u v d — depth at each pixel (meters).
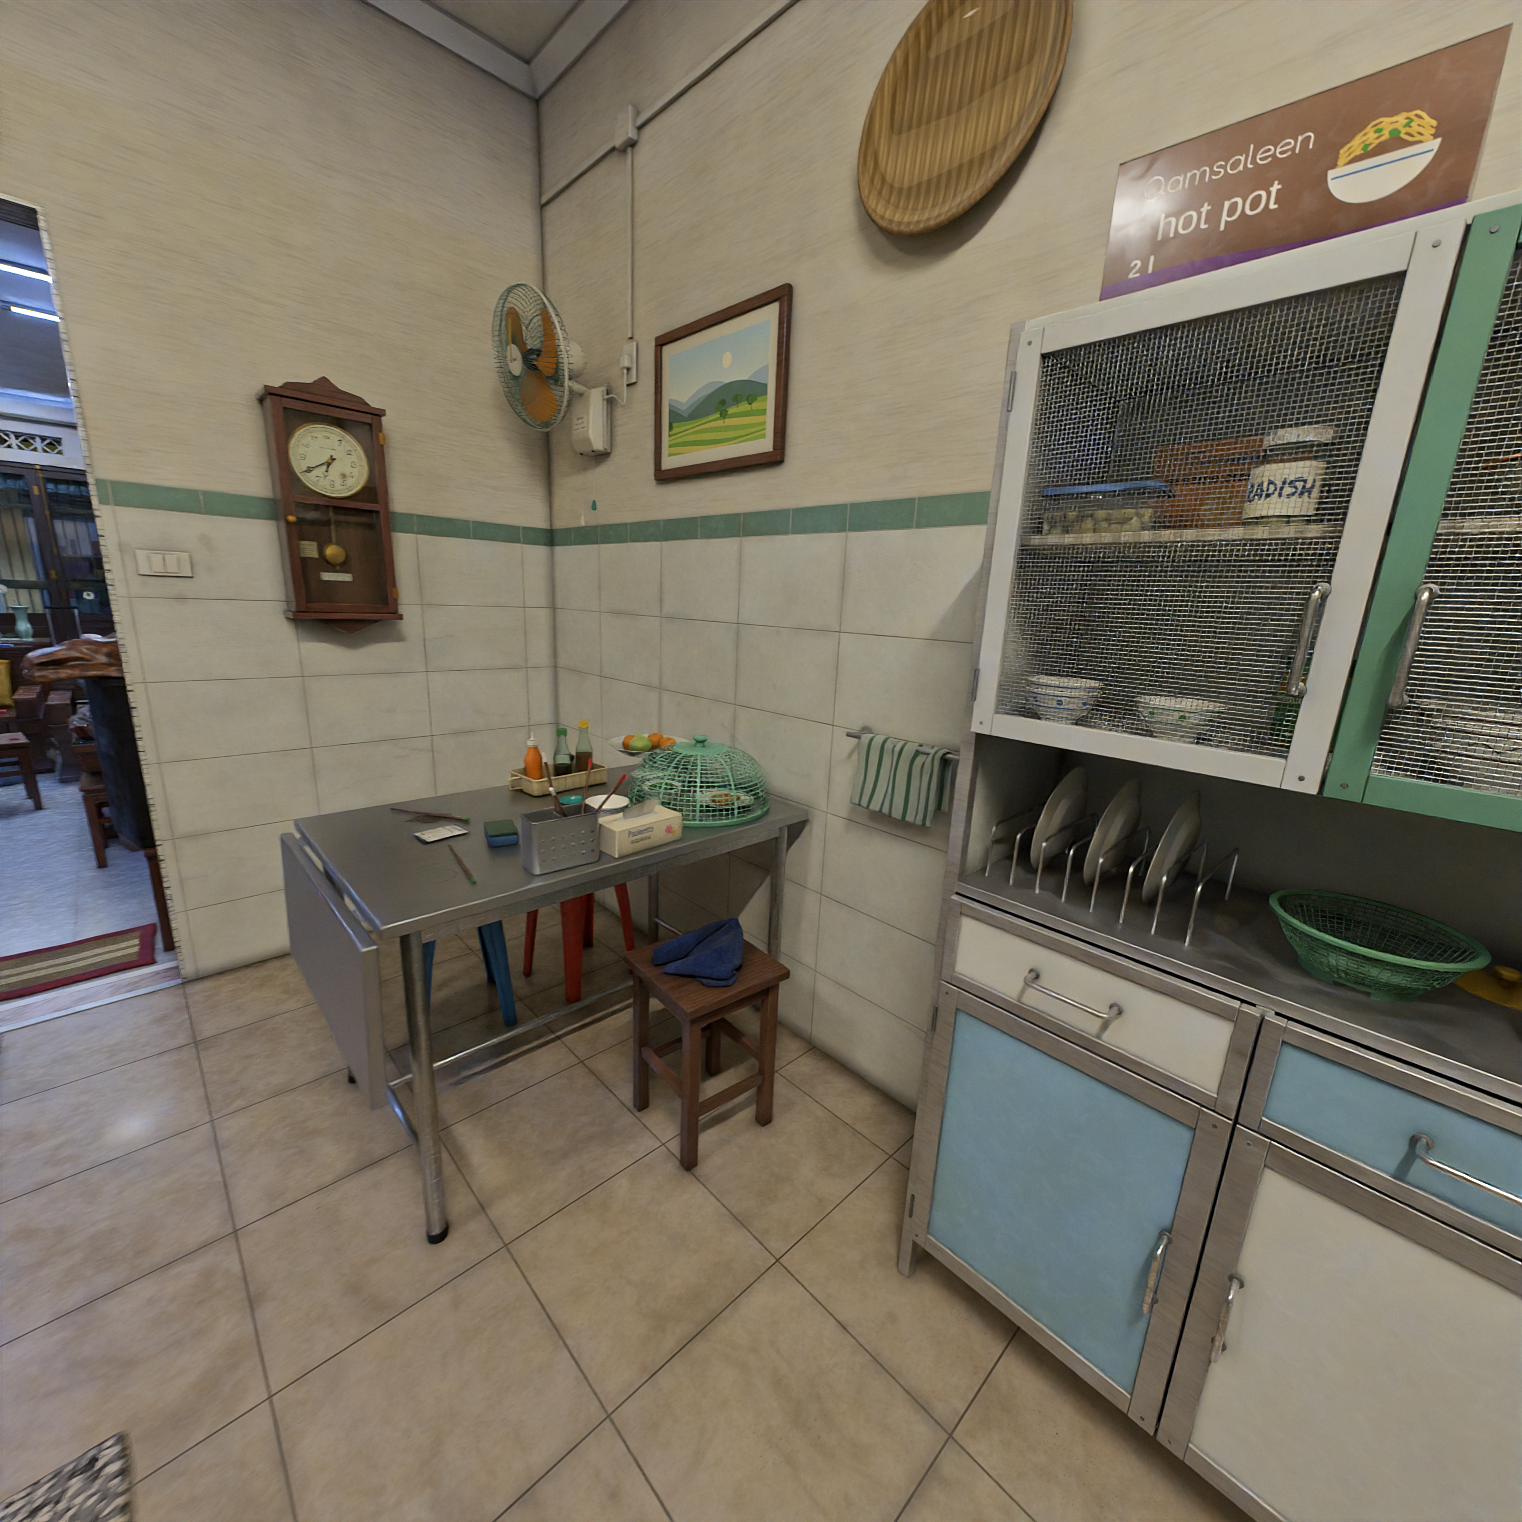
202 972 2.251
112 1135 1.609
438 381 2.379
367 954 1.135
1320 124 0.723
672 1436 1.081
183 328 1.911
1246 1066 0.849
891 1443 1.085
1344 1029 0.788
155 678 2.019
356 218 2.128
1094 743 0.928
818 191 1.617
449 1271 1.325
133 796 2.260
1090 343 0.867
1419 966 0.777
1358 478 0.700
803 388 1.731
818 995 1.998
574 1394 1.132
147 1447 1.040
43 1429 1.057
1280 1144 0.837
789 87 1.636
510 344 2.109
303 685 2.282
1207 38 1.061
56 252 1.724
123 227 1.794
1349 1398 0.824
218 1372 1.141
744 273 1.822
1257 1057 0.839
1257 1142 0.852
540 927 2.685
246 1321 1.221
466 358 2.426
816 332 1.678
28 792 3.899
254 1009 2.099
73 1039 1.931
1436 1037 0.765
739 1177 1.568
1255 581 1.099
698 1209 1.482
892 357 1.535
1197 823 1.021
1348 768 0.738
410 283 2.263
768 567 1.905
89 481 1.841
